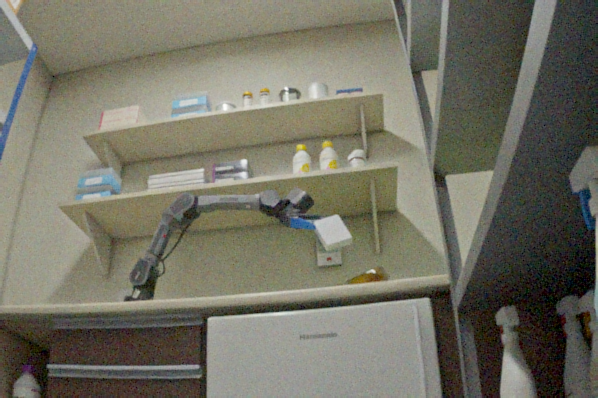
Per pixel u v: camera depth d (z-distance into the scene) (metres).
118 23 2.483
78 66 2.716
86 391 1.288
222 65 2.564
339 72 2.432
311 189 1.885
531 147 0.605
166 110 2.475
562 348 1.170
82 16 2.412
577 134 0.582
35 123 2.554
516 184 0.679
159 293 2.021
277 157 2.248
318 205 1.986
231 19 2.528
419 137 2.197
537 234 0.821
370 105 2.089
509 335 0.965
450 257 1.230
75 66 2.713
